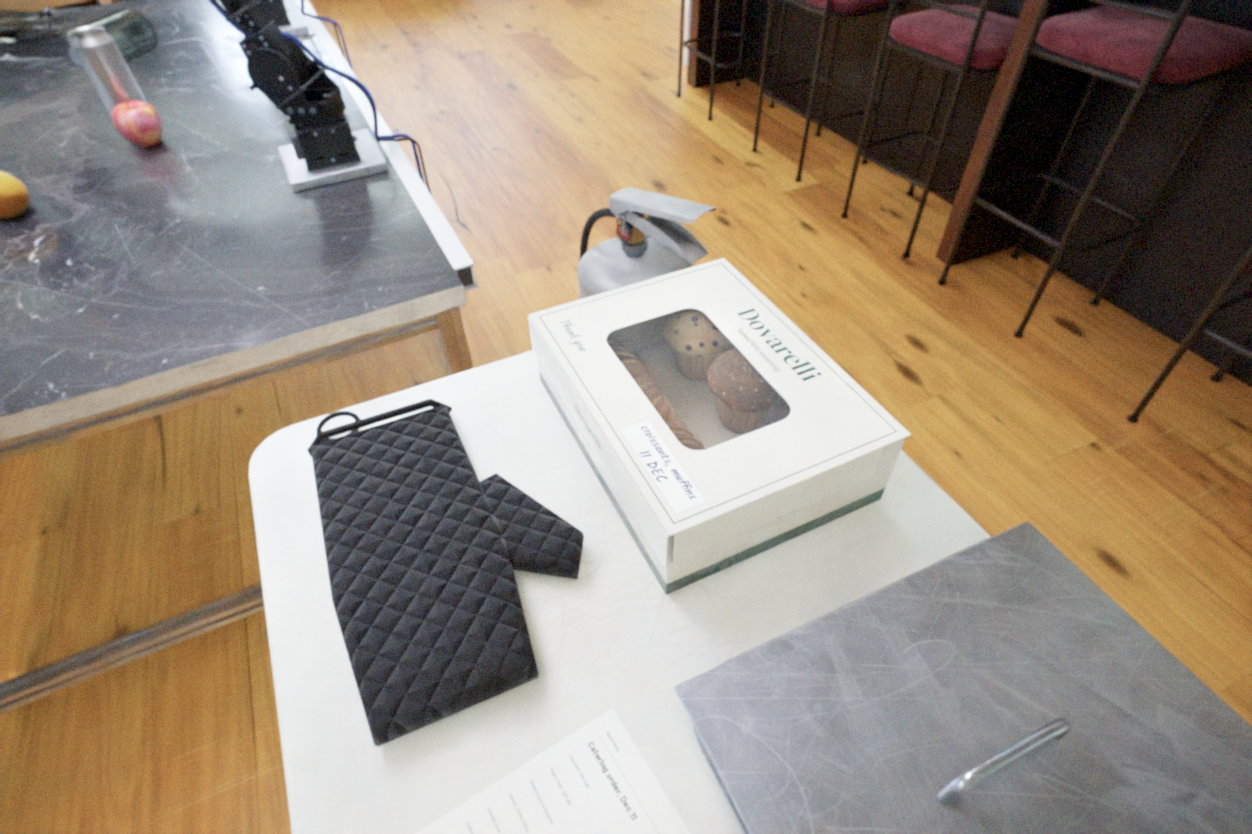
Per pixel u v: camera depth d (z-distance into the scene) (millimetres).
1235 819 404
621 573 604
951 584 513
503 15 4244
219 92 1485
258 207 1123
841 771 423
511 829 464
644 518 561
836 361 1912
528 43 3858
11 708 1085
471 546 591
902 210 2486
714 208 1019
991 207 1923
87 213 1119
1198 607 1373
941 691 457
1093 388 1819
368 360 1950
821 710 450
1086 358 1904
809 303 2101
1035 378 1850
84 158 1263
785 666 471
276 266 998
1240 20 1603
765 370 649
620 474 584
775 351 668
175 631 1139
